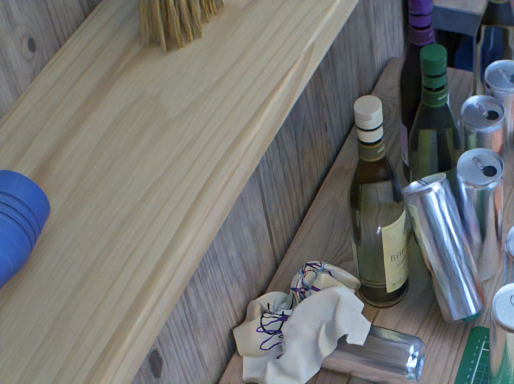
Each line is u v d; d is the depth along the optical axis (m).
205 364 1.053
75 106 0.624
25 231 0.518
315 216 1.210
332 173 1.257
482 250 1.091
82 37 0.673
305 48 0.653
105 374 0.490
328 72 1.215
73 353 0.499
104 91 0.633
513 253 0.948
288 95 0.639
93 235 0.550
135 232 0.551
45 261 0.539
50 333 0.507
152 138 0.601
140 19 0.647
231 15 0.681
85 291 0.525
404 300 1.125
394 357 1.009
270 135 0.625
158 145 0.596
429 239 1.036
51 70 0.651
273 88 0.627
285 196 1.171
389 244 1.035
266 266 1.162
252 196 1.074
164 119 0.612
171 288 0.538
